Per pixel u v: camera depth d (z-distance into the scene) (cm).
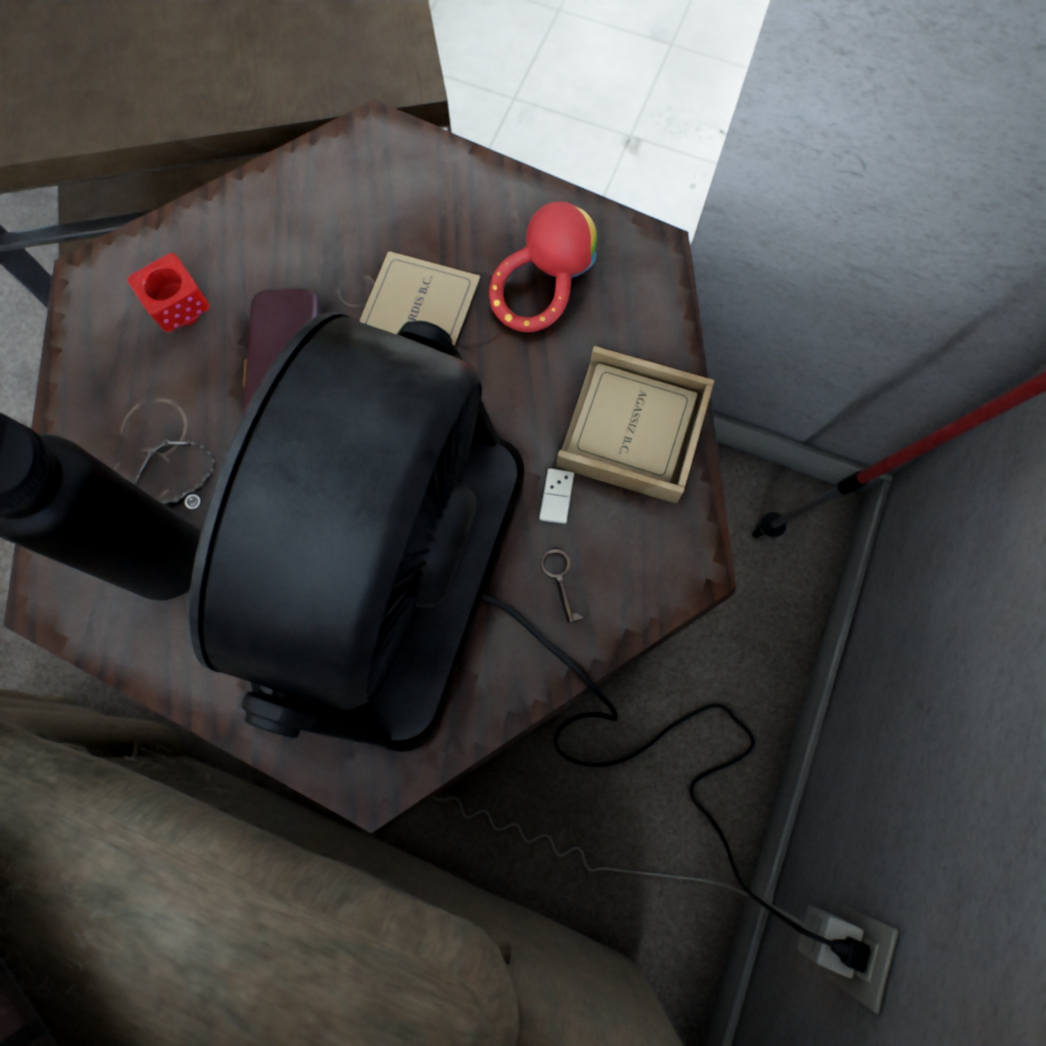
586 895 105.7
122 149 87.1
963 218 69.5
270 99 88.9
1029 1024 49.4
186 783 87.9
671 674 114.2
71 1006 51.4
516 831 108.1
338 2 93.0
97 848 55.1
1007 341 81.2
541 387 72.4
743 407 113.8
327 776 62.6
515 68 146.5
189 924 52.5
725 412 117.1
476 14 150.3
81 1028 51.2
